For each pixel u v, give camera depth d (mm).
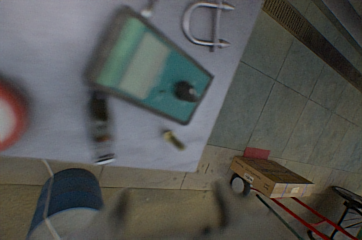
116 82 221
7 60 219
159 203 1434
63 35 235
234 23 337
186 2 289
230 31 338
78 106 267
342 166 2779
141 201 1353
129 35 211
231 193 133
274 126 1769
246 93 1482
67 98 258
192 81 286
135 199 1325
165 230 1552
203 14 306
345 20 1746
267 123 1710
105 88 219
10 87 217
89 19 242
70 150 280
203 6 296
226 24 330
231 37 343
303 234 2922
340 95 2128
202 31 315
